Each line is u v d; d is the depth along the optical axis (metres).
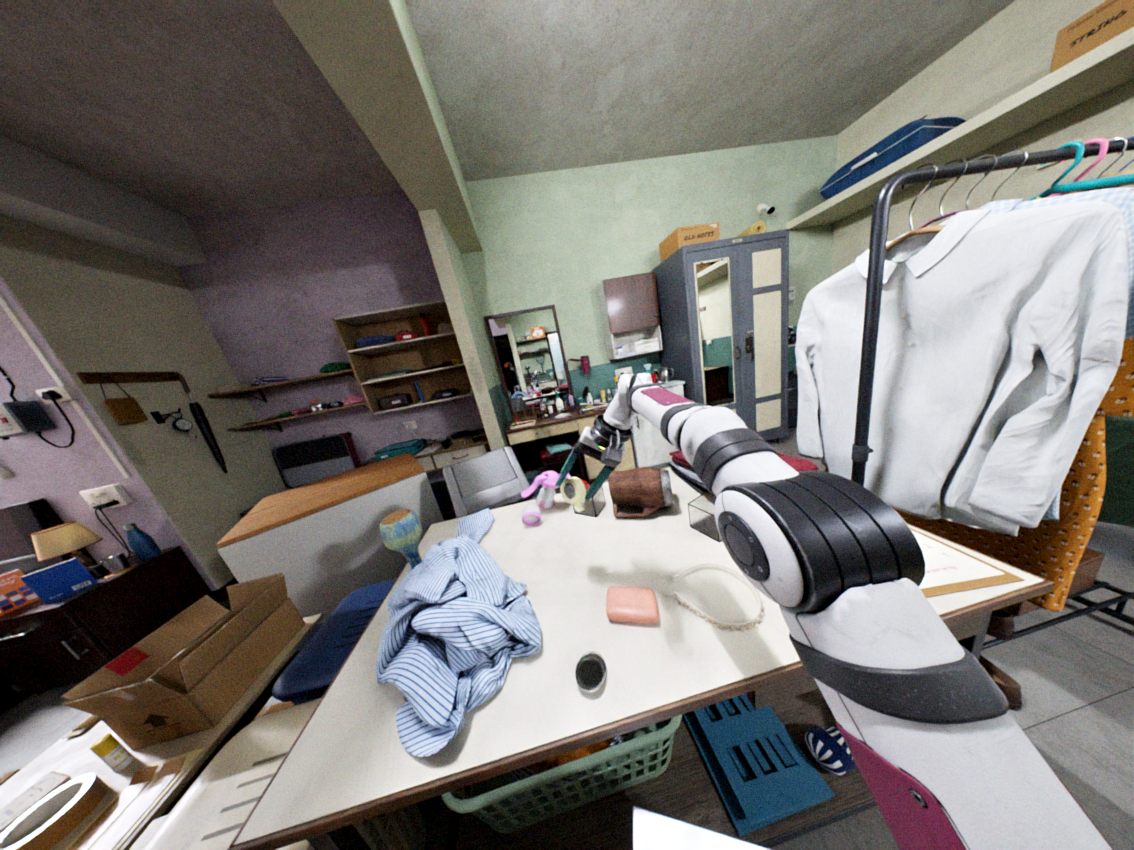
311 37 0.750
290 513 1.149
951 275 0.522
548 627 0.469
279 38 1.092
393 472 1.462
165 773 0.561
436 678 0.384
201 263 1.967
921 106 1.908
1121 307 0.379
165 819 0.466
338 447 2.285
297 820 0.302
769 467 0.160
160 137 1.365
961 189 1.830
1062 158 0.573
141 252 1.737
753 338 2.147
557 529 0.741
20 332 1.314
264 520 1.127
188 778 0.558
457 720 0.353
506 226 2.184
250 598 0.853
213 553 1.766
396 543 0.611
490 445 1.951
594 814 0.575
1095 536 1.090
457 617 0.411
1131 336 0.427
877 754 0.104
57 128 1.246
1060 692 0.709
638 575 0.540
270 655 0.777
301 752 0.362
